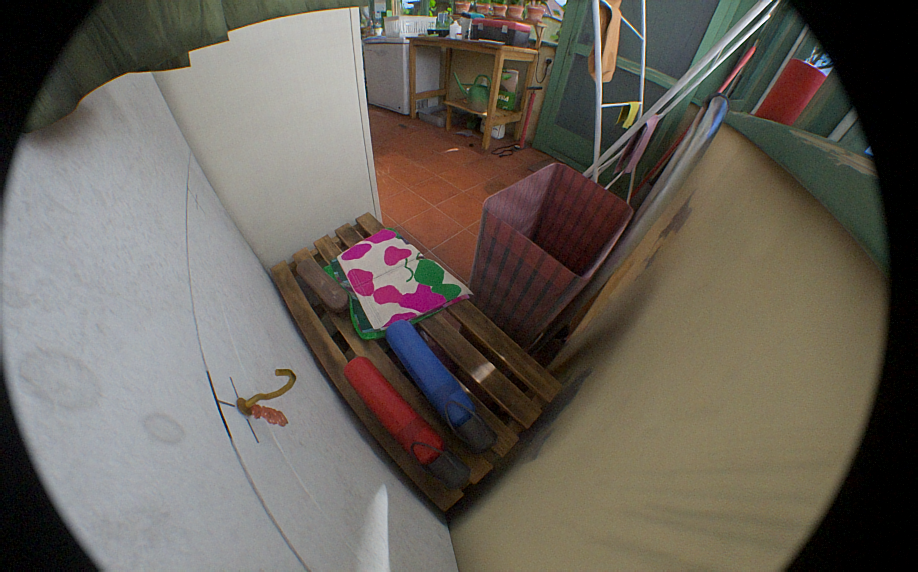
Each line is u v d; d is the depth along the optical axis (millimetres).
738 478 51
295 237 559
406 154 1806
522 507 196
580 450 209
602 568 71
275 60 275
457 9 1475
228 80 246
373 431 344
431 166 1704
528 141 2116
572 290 363
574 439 243
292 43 272
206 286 147
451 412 329
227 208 385
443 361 571
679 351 176
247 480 67
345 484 147
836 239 51
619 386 249
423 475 310
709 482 63
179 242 129
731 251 172
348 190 588
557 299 393
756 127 151
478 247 484
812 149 58
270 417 126
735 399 82
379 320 449
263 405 129
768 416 56
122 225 67
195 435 59
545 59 1477
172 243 117
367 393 338
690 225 361
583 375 420
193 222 174
